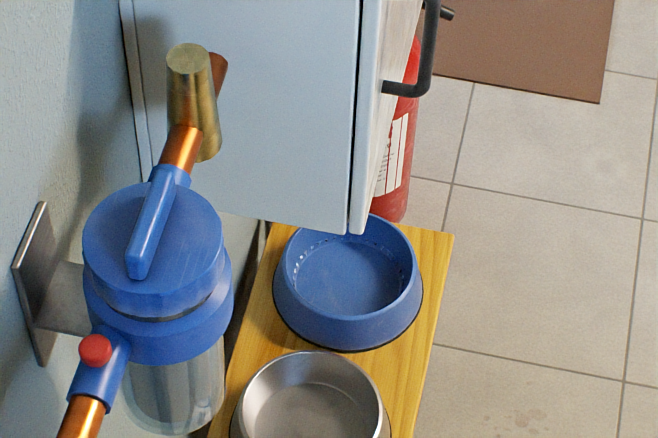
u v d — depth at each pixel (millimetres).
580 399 2061
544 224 2242
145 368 1064
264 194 1289
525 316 2141
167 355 1004
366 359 1872
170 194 971
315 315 1843
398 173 2098
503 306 2150
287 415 1811
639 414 2049
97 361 954
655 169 2313
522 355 2101
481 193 2274
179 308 969
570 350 2108
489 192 2276
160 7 1118
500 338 2117
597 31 2481
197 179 1292
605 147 2337
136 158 1281
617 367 2094
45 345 1088
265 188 1281
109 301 968
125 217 982
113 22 1126
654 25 2501
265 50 1132
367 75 1133
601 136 2350
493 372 2083
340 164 1230
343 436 1796
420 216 2244
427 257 1969
